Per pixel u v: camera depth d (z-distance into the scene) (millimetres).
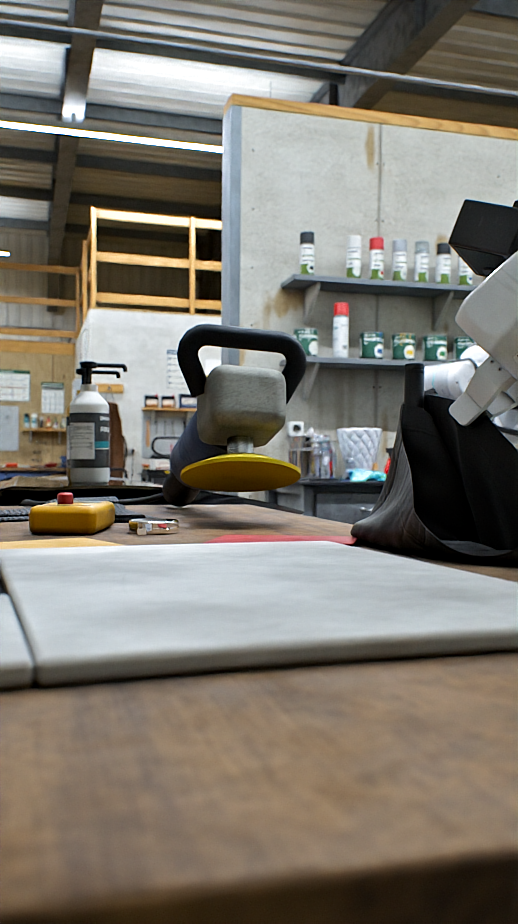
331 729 192
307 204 3775
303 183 3769
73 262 15399
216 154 11167
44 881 122
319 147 3788
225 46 8350
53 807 148
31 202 13395
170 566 424
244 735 187
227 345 843
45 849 132
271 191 3729
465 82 9070
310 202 3778
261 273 3719
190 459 953
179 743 182
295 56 8545
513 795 156
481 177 4007
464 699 219
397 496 611
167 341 9269
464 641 268
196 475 823
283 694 220
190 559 455
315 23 7861
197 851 132
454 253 3973
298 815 146
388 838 137
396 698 218
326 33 8094
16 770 166
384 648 259
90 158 11278
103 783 159
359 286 3692
